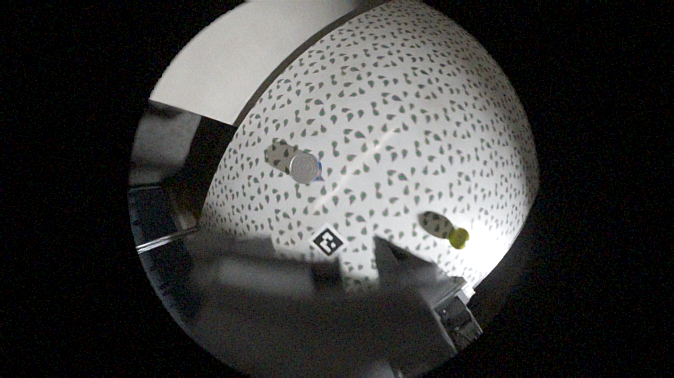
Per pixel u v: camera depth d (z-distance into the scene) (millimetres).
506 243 259
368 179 352
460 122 278
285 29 265
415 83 293
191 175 1341
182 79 160
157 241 276
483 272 291
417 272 61
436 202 321
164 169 872
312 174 340
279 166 396
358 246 376
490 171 268
